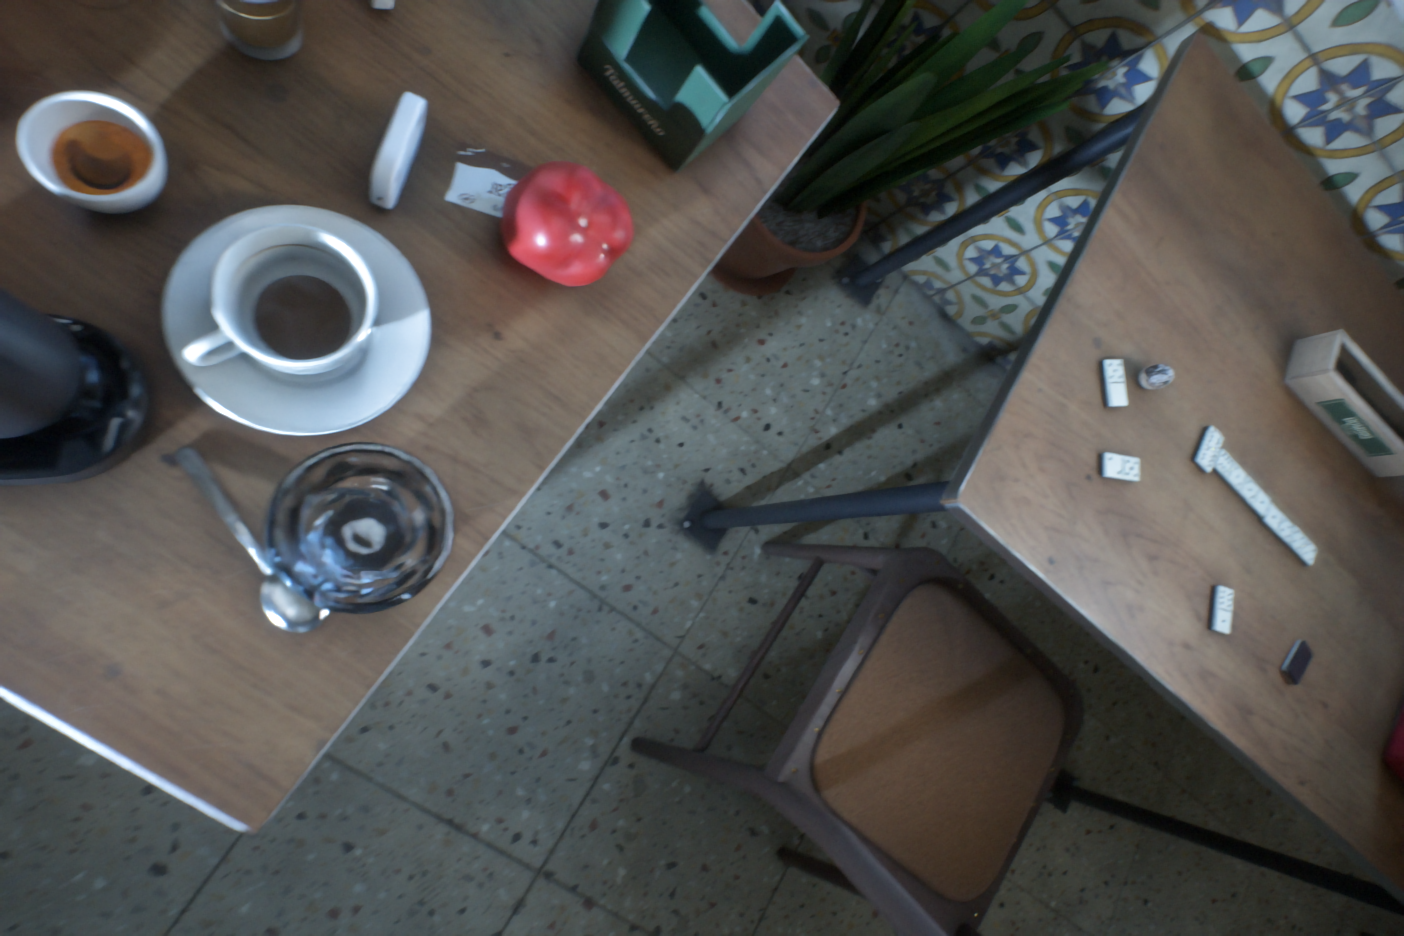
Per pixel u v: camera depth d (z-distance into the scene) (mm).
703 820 1336
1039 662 1099
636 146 602
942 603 1027
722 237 625
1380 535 970
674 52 620
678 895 1304
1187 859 1811
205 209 477
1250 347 898
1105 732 1744
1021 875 1605
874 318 1599
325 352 480
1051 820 1653
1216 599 818
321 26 516
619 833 1275
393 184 479
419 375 519
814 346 1531
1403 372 1034
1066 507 750
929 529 1600
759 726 1397
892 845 956
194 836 1040
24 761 976
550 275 529
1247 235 919
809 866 1295
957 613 1033
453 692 1193
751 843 1368
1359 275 1014
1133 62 1037
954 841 990
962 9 1104
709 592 1385
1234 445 867
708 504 1398
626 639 1314
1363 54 890
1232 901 1860
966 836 999
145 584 445
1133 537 784
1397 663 957
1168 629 791
